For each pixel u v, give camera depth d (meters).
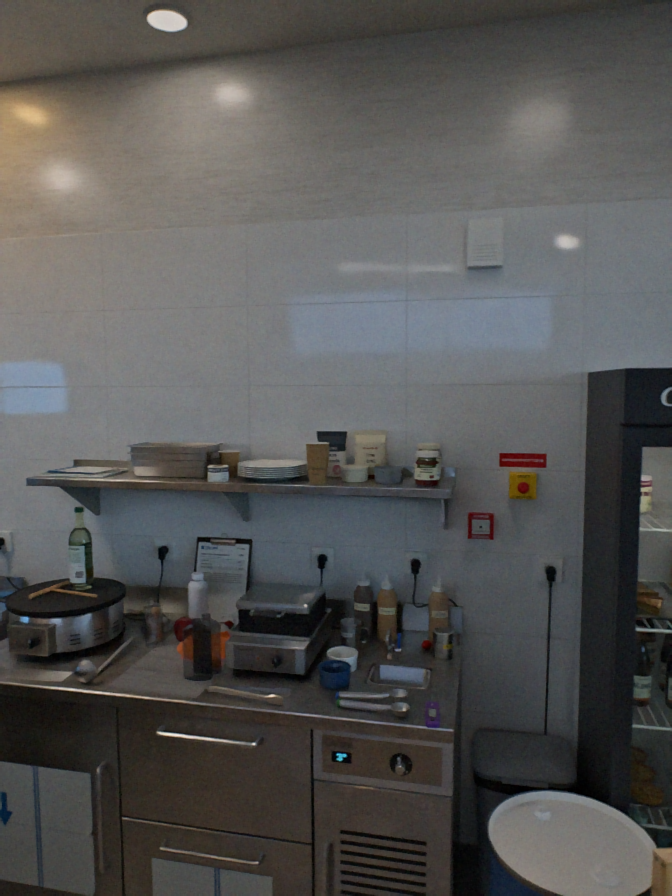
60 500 2.780
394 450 2.455
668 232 2.192
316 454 2.248
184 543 2.674
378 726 1.805
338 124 2.397
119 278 2.633
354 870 1.884
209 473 2.326
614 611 1.748
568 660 2.385
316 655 2.188
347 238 2.423
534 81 2.242
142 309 2.623
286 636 2.108
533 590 2.390
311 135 2.421
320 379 2.492
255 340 2.533
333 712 1.858
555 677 2.401
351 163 2.399
